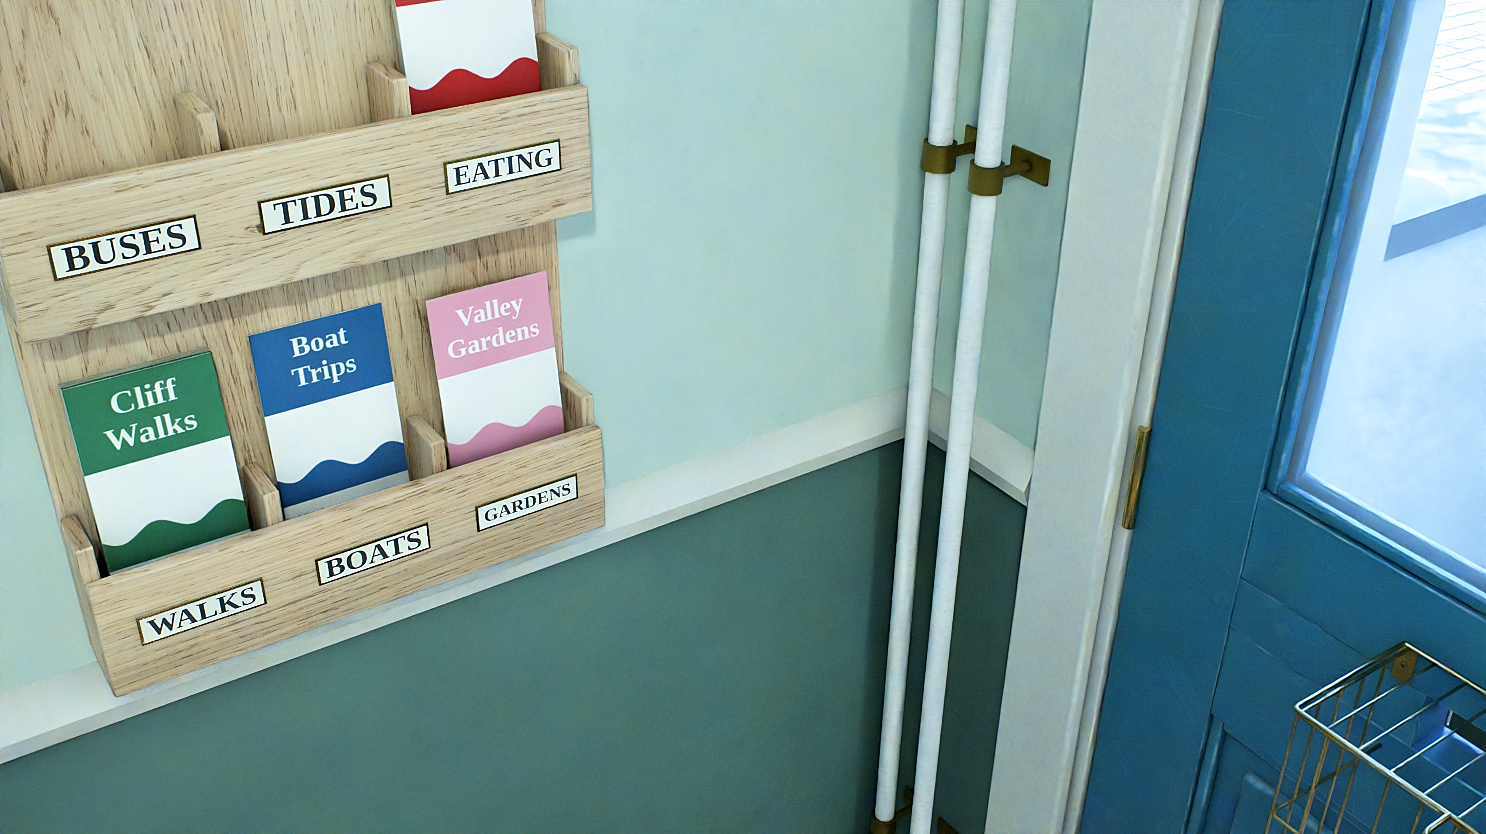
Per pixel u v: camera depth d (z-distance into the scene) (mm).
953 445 1382
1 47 881
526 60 1058
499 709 1361
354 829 1323
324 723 1253
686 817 1583
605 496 1315
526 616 1331
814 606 1554
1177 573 1277
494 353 1148
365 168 982
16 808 1119
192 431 1038
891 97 1314
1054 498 1351
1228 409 1179
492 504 1161
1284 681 1209
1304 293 1090
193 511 1057
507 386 1164
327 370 1092
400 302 1109
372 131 974
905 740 1715
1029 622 1432
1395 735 1129
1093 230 1218
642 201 1210
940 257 1341
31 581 1049
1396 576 1088
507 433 1178
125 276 922
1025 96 1266
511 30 1044
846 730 1680
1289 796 1258
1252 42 1065
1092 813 1468
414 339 1129
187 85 953
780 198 1291
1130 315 1210
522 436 1186
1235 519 1205
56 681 1089
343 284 1076
